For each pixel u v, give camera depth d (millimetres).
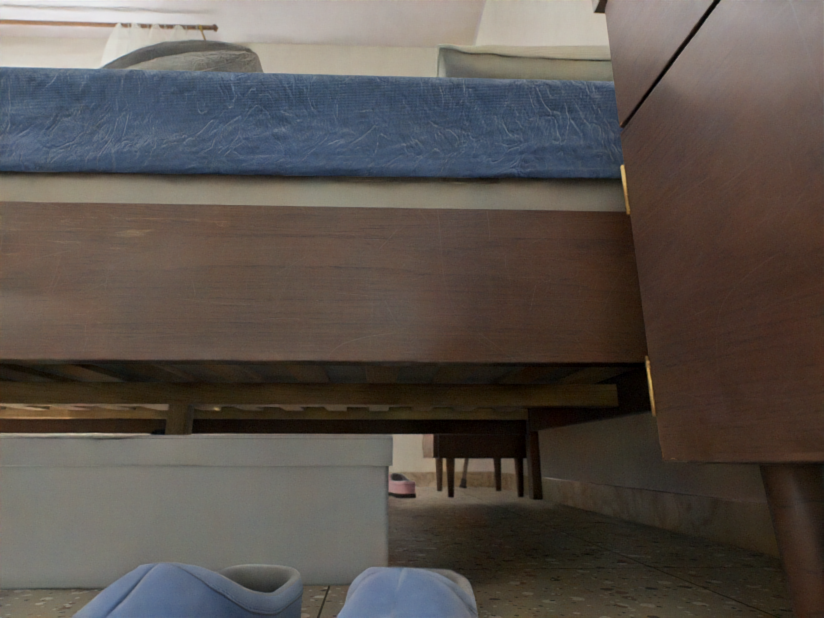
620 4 444
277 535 580
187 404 1090
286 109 531
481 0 2826
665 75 373
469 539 894
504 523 1111
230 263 450
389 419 1795
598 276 459
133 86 527
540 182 524
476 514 1287
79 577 558
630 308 453
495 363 440
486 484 2494
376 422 1790
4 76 524
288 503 589
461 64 597
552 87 542
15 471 582
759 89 281
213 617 267
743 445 291
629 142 426
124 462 586
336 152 515
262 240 456
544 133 531
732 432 300
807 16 250
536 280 456
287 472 597
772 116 272
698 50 335
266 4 2851
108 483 584
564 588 560
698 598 520
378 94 535
